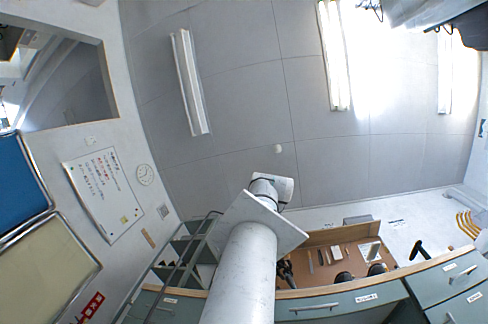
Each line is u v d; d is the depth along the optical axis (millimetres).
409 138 1718
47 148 550
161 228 1916
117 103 1196
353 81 1446
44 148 526
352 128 1709
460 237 1145
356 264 1247
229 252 329
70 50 855
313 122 1693
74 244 499
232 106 1599
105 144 1116
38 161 490
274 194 626
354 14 1053
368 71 1374
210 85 1468
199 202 2188
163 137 1721
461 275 358
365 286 490
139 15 908
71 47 830
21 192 252
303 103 1593
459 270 404
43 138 508
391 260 1184
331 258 1365
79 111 1360
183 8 971
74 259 480
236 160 1905
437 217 1497
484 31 324
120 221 1268
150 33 1059
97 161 1027
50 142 568
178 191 2101
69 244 470
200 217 1761
